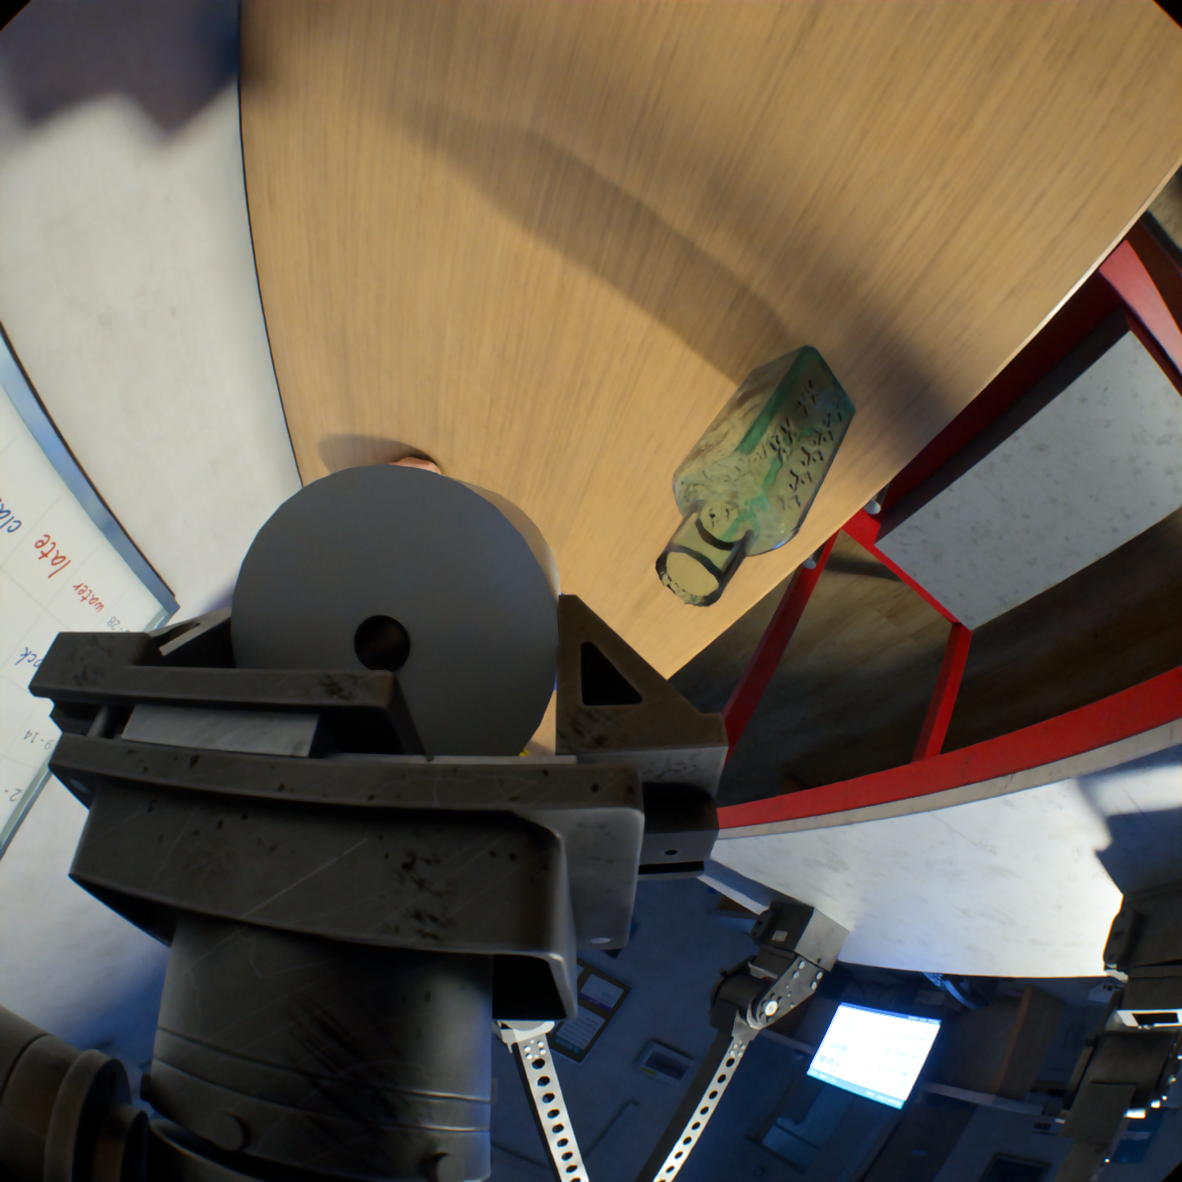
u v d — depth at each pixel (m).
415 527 0.129
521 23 0.175
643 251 0.247
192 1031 0.055
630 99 0.189
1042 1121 1.629
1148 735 0.227
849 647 1.798
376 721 0.092
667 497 0.366
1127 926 0.277
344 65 0.221
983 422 0.899
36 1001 0.547
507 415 0.390
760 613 1.930
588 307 0.289
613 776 0.080
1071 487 0.771
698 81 0.170
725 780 3.130
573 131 0.213
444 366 0.385
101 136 0.200
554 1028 3.144
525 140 0.226
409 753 0.099
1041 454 0.773
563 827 0.080
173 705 0.090
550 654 0.134
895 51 0.123
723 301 0.246
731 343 0.261
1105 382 0.618
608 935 0.116
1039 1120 1.655
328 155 0.281
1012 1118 2.036
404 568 0.130
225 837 0.075
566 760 0.091
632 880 0.094
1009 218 0.147
